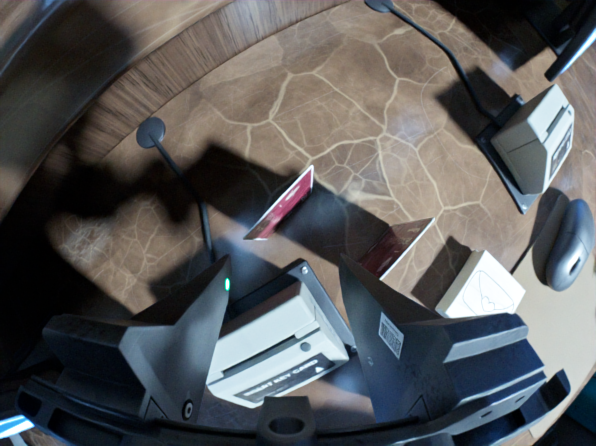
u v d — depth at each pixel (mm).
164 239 232
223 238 228
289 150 229
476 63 221
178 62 204
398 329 69
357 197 222
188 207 232
